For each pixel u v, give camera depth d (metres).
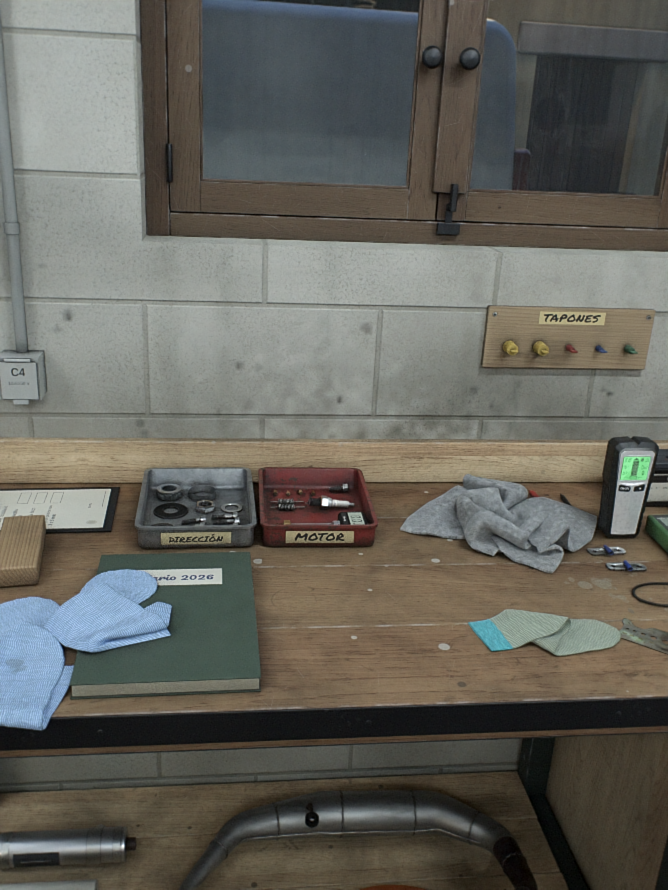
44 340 1.435
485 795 1.787
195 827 1.672
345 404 1.535
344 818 1.629
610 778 1.522
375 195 1.477
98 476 1.512
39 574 1.203
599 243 1.552
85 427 1.497
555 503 1.473
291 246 1.423
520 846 1.666
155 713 0.952
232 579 1.187
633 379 1.578
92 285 1.411
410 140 1.454
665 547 1.361
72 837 1.561
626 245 1.559
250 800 1.744
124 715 0.945
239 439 1.528
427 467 1.575
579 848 1.655
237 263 1.424
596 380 1.571
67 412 1.484
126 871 1.569
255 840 1.617
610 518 1.389
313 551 1.319
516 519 1.372
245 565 1.226
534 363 1.533
